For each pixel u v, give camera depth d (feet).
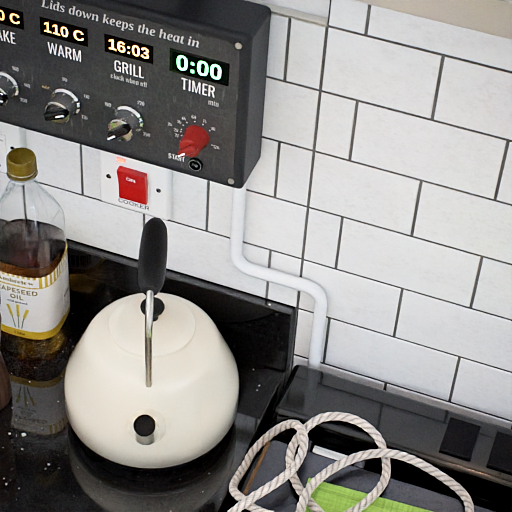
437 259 4.856
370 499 4.848
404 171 4.660
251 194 4.968
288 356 5.421
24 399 5.287
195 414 4.907
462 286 4.896
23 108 4.799
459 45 4.273
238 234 5.042
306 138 4.717
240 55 4.330
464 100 4.395
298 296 5.222
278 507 4.855
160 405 4.843
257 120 4.628
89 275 5.500
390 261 4.939
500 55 4.245
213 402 4.952
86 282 5.533
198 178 5.010
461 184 4.611
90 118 4.719
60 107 4.624
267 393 5.378
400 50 4.360
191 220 5.156
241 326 5.380
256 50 4.370
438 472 4.994
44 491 4.981
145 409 4.835
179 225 5.196
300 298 5.217
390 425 5.112
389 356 5.248
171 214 5.165
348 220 4.888
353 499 4.882
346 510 4.846
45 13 4.494
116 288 5.493
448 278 4.895
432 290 4.957
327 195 4.846
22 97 4.768
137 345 4.841
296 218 4.967
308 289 5.094
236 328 5.397
